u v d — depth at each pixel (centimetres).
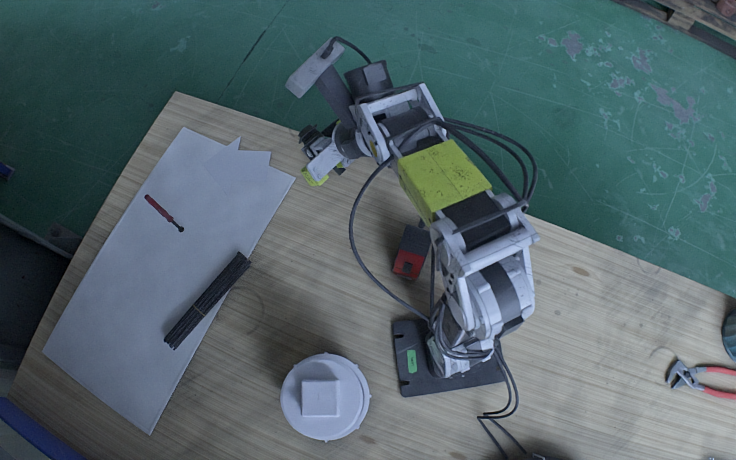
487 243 38.1
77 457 62.0
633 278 77.6
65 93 193.8
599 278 77.6
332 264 78.4
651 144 185.3
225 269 75.8
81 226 167.0
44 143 182.6
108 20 212.9
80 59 202.3
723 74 205.6
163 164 85.4
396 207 82.6
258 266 78.0
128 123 186.2
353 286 76.9
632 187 176.6
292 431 67.5
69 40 208.2
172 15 212.4
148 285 76.0
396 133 46.6
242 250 78.9
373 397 69.8
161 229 80.2
